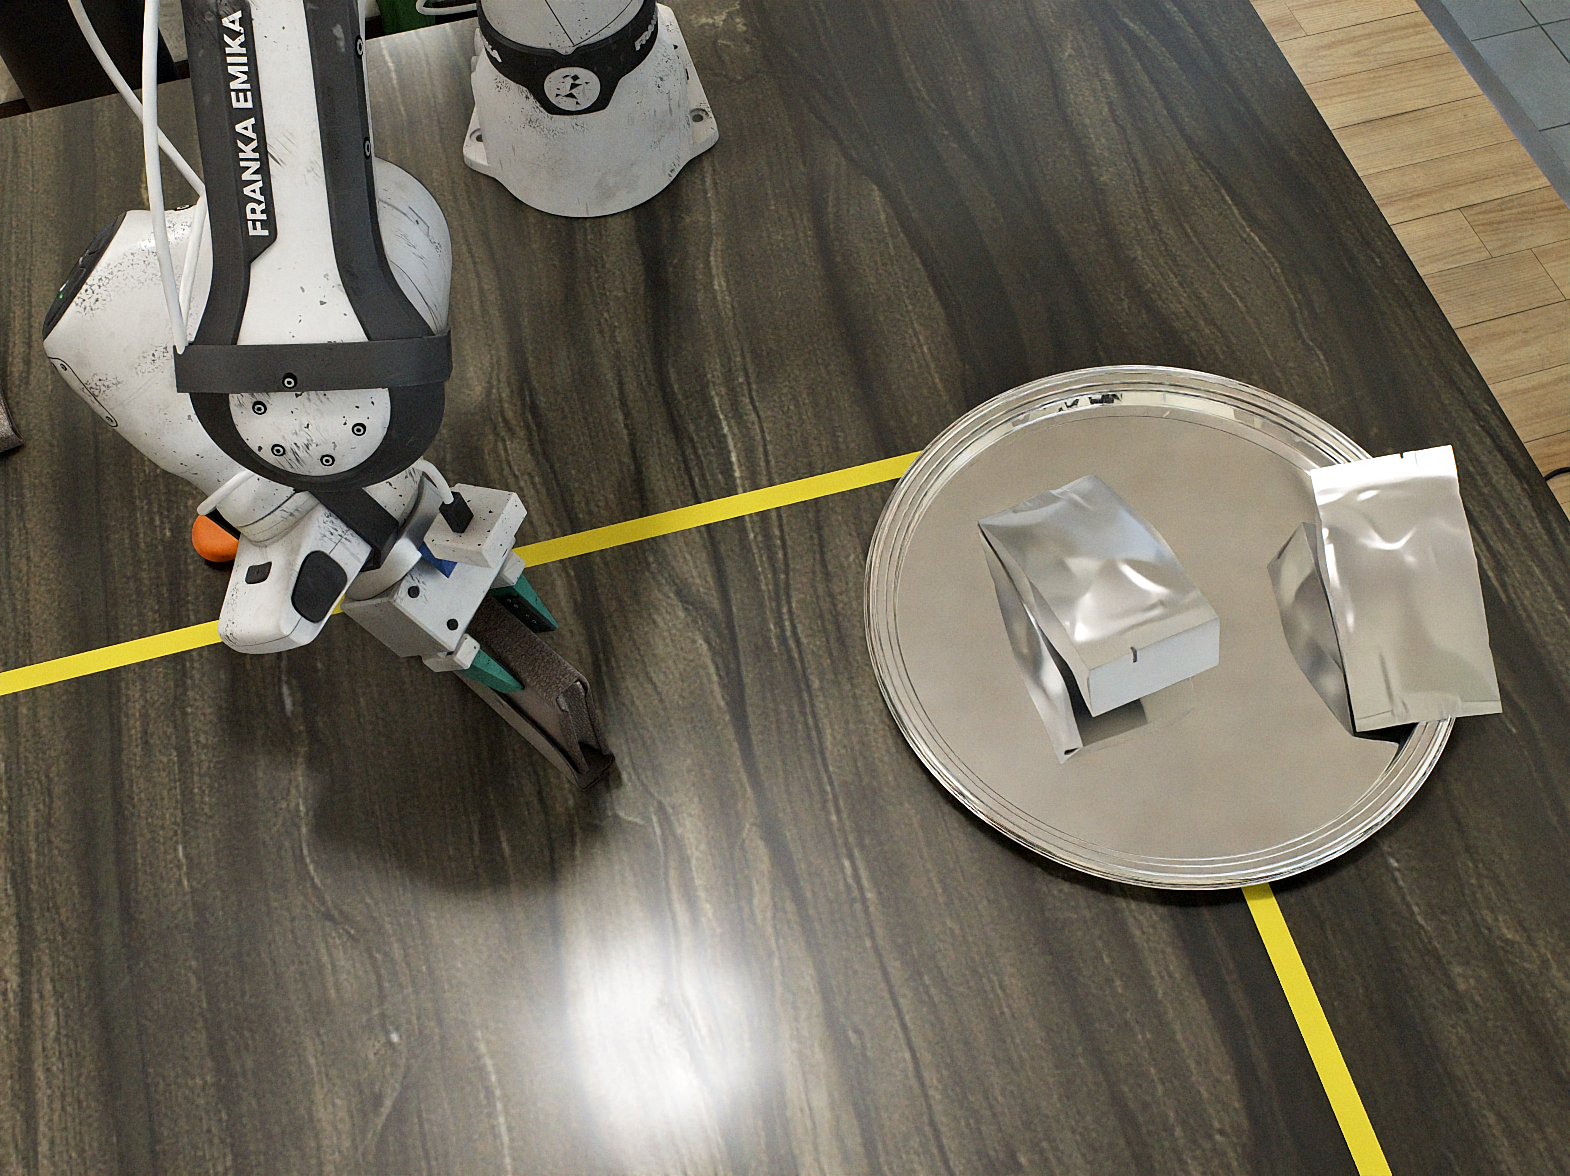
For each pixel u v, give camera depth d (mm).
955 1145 804
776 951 858
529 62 1023
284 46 553
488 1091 824
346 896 880
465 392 1053
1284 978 842
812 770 910
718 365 1058
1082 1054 826
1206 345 1055
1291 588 960
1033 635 949
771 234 1115
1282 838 881
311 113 565
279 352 594
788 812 898
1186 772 902
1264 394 1009
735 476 1013
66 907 881
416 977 856
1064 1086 818
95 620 973
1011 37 1209
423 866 888
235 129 562
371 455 626
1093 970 848
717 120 1173
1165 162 1140
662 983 851
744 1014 841
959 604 961
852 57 1202
